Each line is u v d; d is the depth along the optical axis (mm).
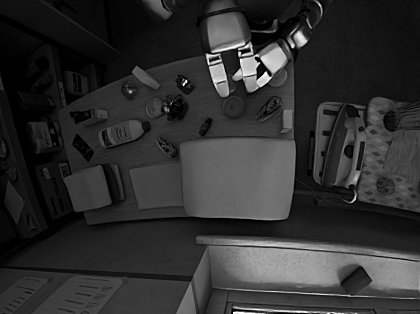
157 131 551
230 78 401
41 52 480
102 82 958
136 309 339
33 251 709
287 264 531
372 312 479
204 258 510
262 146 380
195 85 438
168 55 824
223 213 512
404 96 648
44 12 311
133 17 634
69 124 543
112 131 516
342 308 512
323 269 514
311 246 481
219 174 452
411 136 334
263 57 292
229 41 171
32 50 477
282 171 413
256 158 401
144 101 485
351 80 716
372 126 365
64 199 969
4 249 795
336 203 995
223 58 371
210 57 201
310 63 724
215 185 471
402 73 565
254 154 397
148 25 677
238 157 415
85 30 500
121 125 505
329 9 469
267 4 216
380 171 437
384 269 461
